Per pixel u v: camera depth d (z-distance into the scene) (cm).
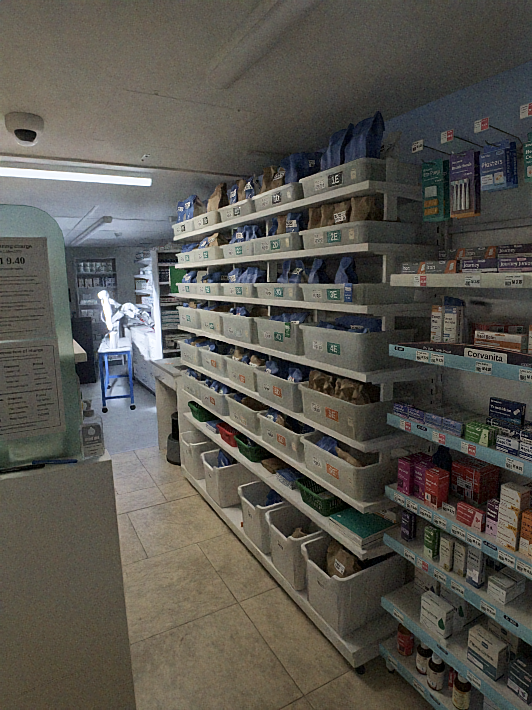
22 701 132.7
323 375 191.3
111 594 142.6
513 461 122.7
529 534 123.4
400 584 199.5
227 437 289.0
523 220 139.4
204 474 340.1
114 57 131.9
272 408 239.8
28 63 133.3
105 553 139.9
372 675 181.7
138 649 197.0
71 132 198.4
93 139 209.2
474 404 165.3
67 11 107.7
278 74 146.4
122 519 307.9
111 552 140.8
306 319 208.9
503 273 120.3
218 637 203.6
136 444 450.0
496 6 108.5
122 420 528.2
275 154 242.6
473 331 145.9
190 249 322.6
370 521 187.4
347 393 175.9
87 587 138.4
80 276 855.3
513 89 142.8
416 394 190.4
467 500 156.2
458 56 134.8
